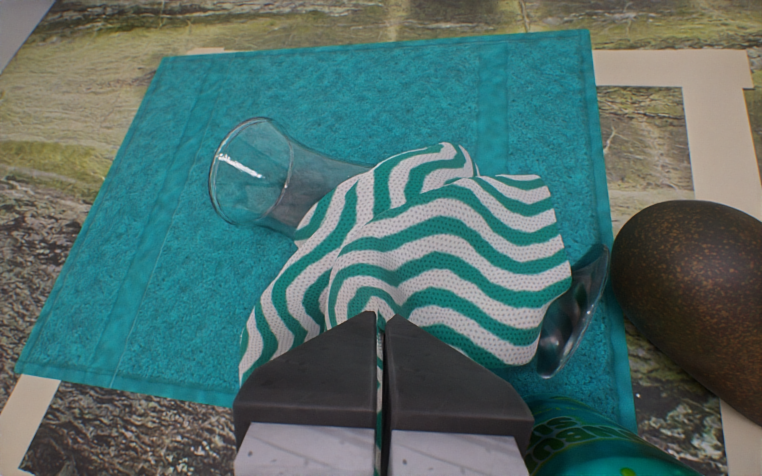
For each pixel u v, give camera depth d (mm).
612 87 262
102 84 373
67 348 254
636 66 265
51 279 286
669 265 153
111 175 313
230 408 222
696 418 179
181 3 405
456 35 310
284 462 57
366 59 312
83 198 314
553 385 192
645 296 163
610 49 276
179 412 227
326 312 159
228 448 213
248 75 331
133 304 258
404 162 173
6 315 280
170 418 226
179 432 222
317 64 321
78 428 234
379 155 271
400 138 273
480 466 59
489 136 260
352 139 281
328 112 296
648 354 194
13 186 336
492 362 149
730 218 149
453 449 62
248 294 245
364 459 59
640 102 253
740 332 144
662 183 228
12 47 423
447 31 314
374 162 269
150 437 224
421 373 78
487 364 149
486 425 64
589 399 187
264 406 63
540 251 165
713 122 238
